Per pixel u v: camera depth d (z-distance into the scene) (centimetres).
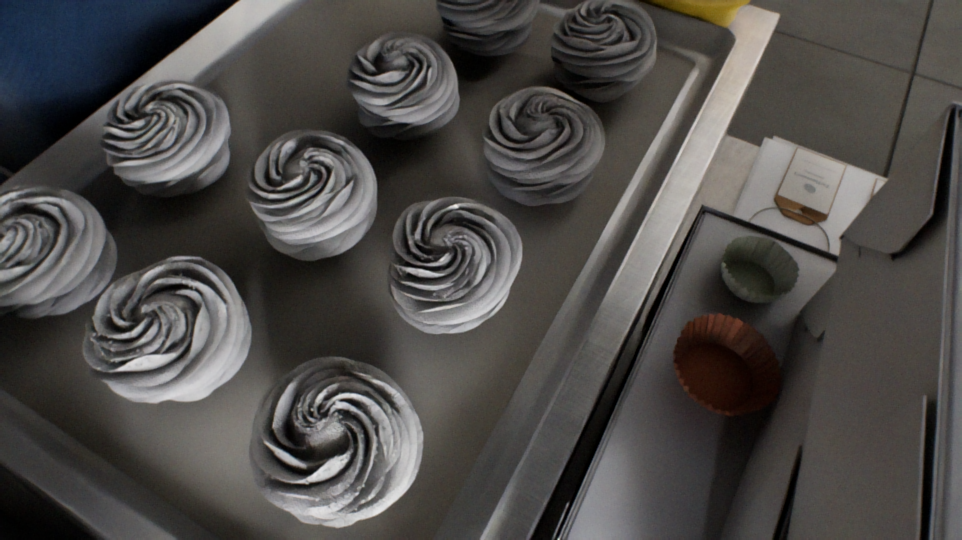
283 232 27.1
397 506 23.9
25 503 35.0
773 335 29.1
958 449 12.1
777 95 89.0
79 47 33.6
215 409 26.0
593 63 32.6
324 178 26.8
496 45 36.2
